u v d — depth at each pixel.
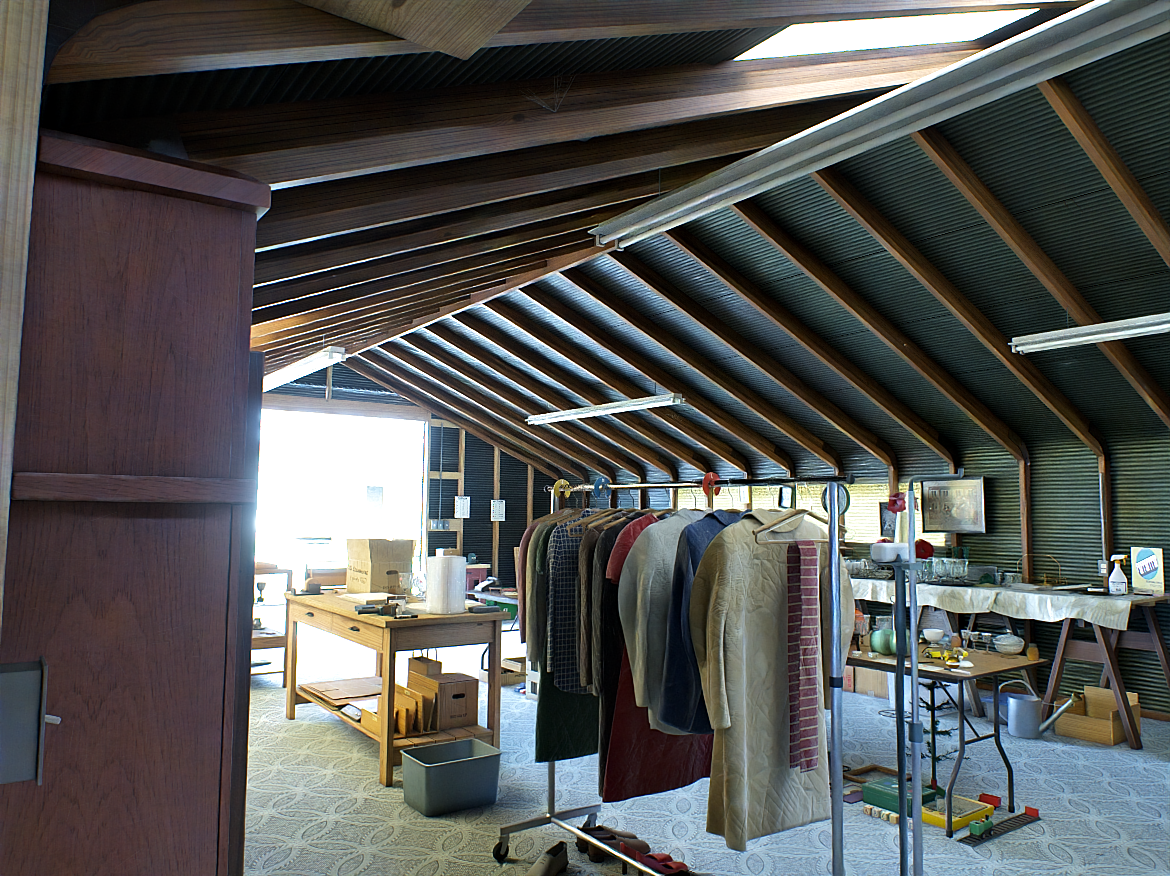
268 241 2.190
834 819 2.423
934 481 7.399
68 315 0.970
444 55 1.664
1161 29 1.758
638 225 3.036
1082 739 5.361
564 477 12.268
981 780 4.538
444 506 11.254
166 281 1.035
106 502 1.011
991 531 7.062
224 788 1.065
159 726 1.027
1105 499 6.263
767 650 2.593
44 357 0.954
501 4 1.025
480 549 11.524
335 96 1.685
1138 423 6.012
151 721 1.022
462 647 8.887
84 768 0.977
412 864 3.401
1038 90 3.717
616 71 2.122
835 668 2.458
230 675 1.080
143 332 1.016
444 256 3.855
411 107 1.781
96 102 1.363
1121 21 1.739
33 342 0.948
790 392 7.063
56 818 0.957
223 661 1.075
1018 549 6.866
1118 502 6.271
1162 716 5.862
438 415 11.179
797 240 5.318
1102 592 5.758
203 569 1.069
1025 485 6.771
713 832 2.536
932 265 5.099
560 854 3.331
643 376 8.120
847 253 5.278
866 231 5.024
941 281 5.145
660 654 2.788
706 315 6.508
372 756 4.901
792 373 7.060
